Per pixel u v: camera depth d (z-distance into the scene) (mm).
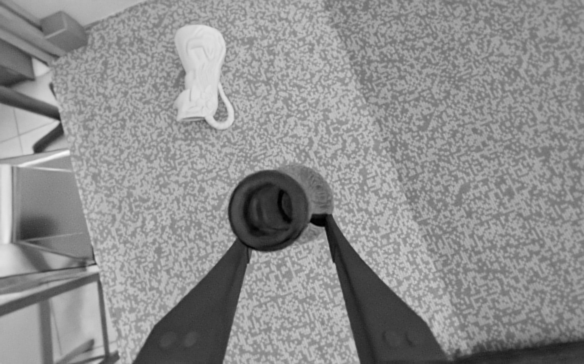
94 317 1152
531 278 292
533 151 309
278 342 307
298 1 361
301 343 304
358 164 325
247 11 366
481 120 319
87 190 352
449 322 294
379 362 64
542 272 292
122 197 347
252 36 361
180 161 346
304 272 314
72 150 362
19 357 703
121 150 356
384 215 315
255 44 359
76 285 804
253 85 351
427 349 66
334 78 343
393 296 84
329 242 131
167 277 328
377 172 322
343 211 320
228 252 109
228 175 338
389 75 337
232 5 370
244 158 339
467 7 339
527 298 290
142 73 368
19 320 716
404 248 308
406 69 336
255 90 350
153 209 341
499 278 295
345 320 303
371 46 344
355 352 298
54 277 982
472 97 324
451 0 342
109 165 354
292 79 347
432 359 64
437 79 331
